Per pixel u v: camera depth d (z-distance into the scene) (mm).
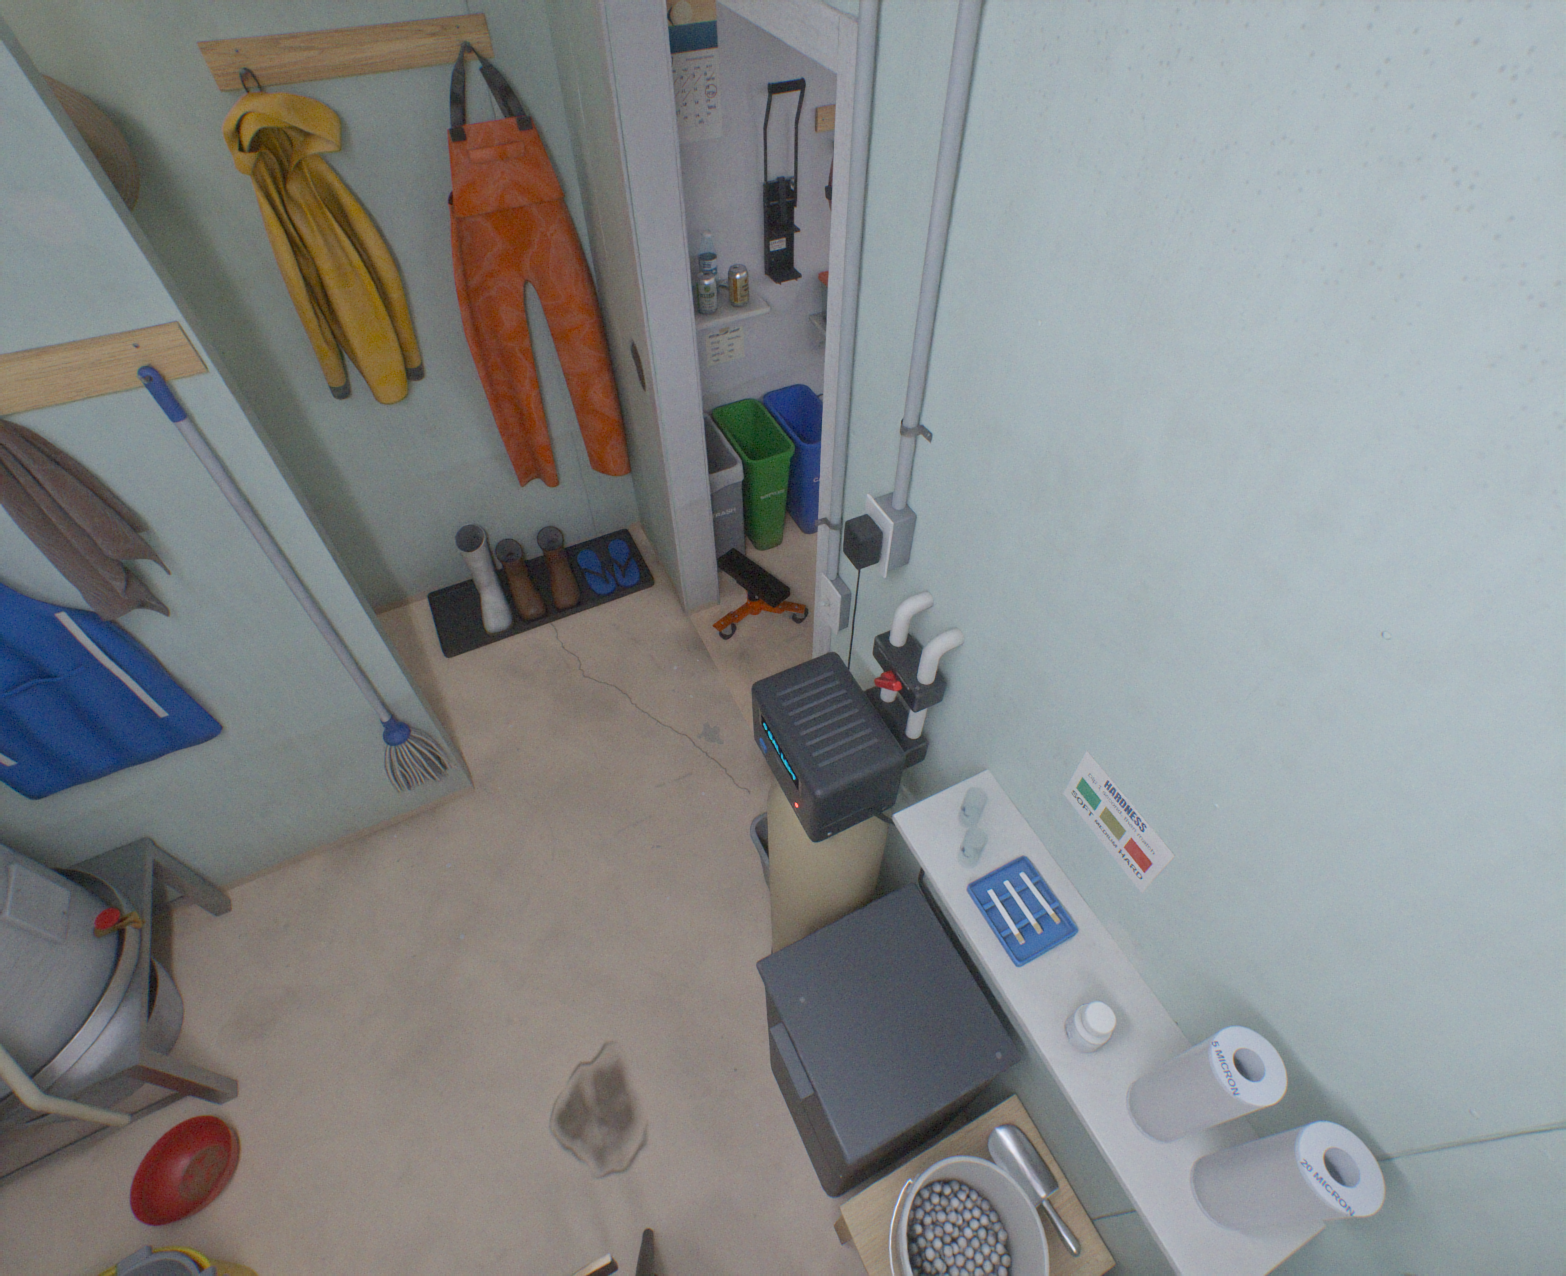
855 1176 1604
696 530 2777
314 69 1879
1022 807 1175
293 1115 2012
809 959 1459
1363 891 675
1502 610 505
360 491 2690
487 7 1956
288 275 2011
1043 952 1044
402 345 2319
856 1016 1397
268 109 1797
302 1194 1910
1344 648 613
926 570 1195
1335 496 578
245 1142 1977
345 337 2280
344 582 1824
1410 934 648
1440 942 627
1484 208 446
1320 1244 896
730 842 2488
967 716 1237
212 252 2046
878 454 1206
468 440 2744
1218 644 727
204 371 1381
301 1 1804
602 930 2311
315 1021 2150
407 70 1970
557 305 2466
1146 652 818
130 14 1708
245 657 1841
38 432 1349
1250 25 522
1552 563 474
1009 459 917
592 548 3302
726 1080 2065
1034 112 707
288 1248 1848
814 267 2893
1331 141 502
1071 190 699
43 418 1339
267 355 2269
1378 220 493
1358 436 548
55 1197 1916
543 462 2816
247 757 2053
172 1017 2088
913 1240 1414
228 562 1662
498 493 2949
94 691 1618
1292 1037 817
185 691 1752
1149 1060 973
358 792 2341
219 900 2292
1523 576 489
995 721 1161
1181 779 835
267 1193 1912
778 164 2564
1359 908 685
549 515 3127
